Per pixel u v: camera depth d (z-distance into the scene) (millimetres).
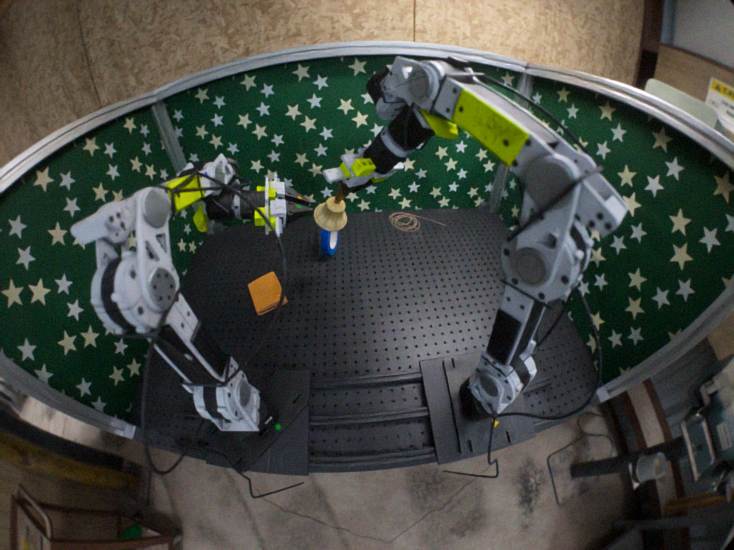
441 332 582
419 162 819
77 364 297
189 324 246
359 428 444
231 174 406
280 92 607
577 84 357
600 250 445
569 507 642
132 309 161
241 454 363
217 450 370
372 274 731
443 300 650
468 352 537
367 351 559
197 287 724
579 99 395
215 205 405
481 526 716
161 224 202
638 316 329
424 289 681
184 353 248
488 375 320
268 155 759
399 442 410
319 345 574
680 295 218
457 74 196
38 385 168
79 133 271
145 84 504
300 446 389
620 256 382
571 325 551
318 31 517
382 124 712
